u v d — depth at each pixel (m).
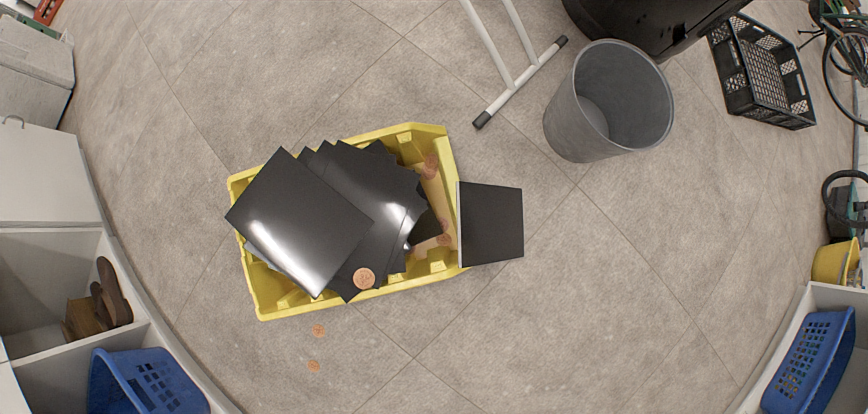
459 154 0.784
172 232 0.780
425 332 0.776
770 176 0.784
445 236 0.769
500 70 0.714
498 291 0.778
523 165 0.783
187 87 0.790
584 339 0.775
